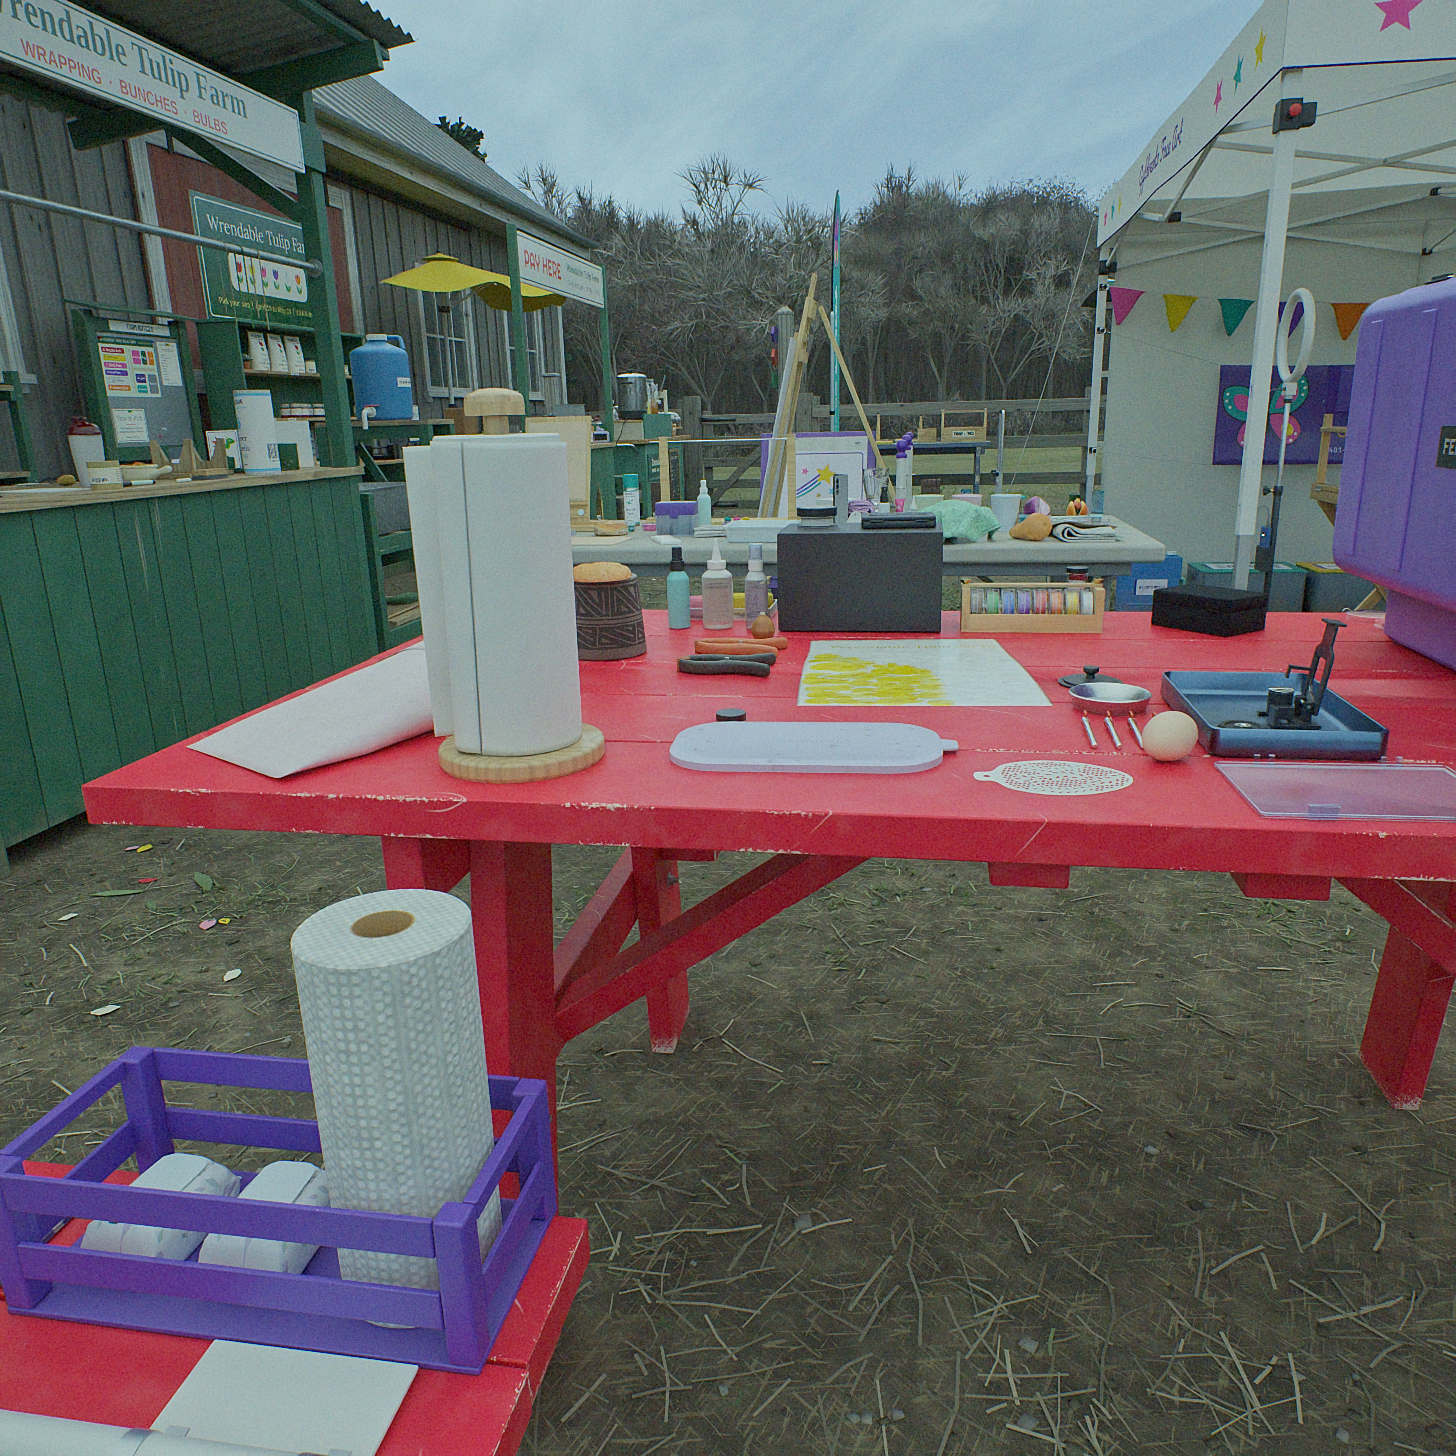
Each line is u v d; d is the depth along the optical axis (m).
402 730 1.069
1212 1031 1.878
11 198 2.666
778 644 1.472
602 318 7.507
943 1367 1.231
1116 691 1.179
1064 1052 1.828
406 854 0.981
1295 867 0.816
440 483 0.923
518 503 0.914
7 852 2.833
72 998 2.090
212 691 3.432
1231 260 5.475
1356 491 1.328
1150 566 5.555
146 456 5.906
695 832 0.893
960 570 2.620
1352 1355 1.233
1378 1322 1.276
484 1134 0.758
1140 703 1.114
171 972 2.180
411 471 0.996
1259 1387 1.196
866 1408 1.183
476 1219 0.705
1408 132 4.907
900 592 1.550
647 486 8.829
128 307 5.834
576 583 1.425
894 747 1.007
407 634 4.796
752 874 1.290
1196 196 5.420
